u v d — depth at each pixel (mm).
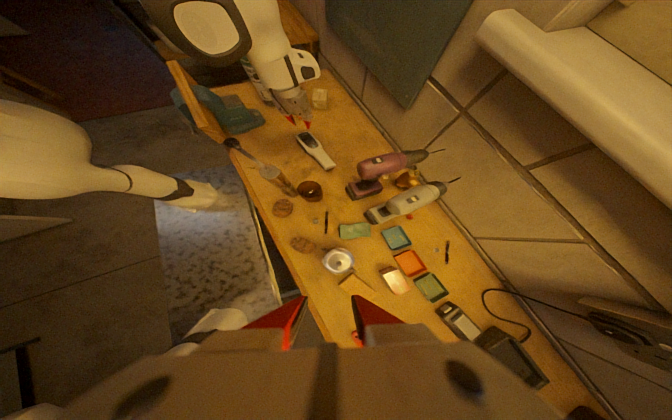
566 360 417
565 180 240
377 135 579
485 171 335
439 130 377
